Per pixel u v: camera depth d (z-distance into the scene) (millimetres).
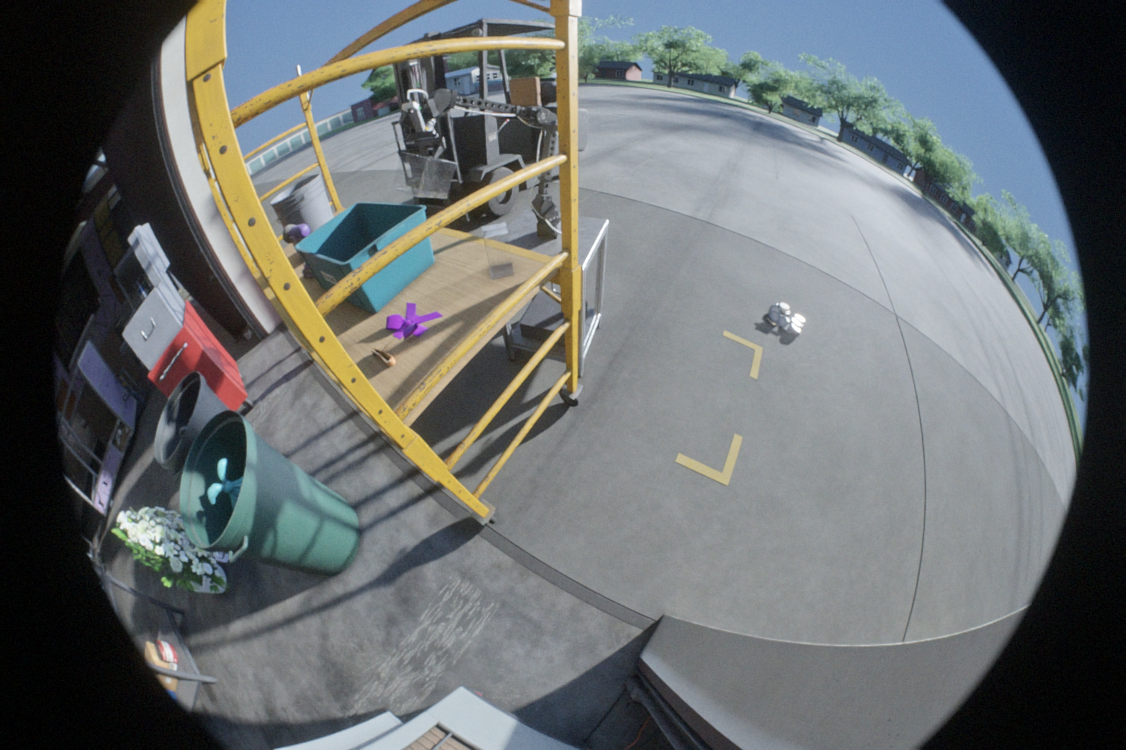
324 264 797
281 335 2103
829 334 2014
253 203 199
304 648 744
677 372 1810
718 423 1595
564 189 786
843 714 96
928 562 810
